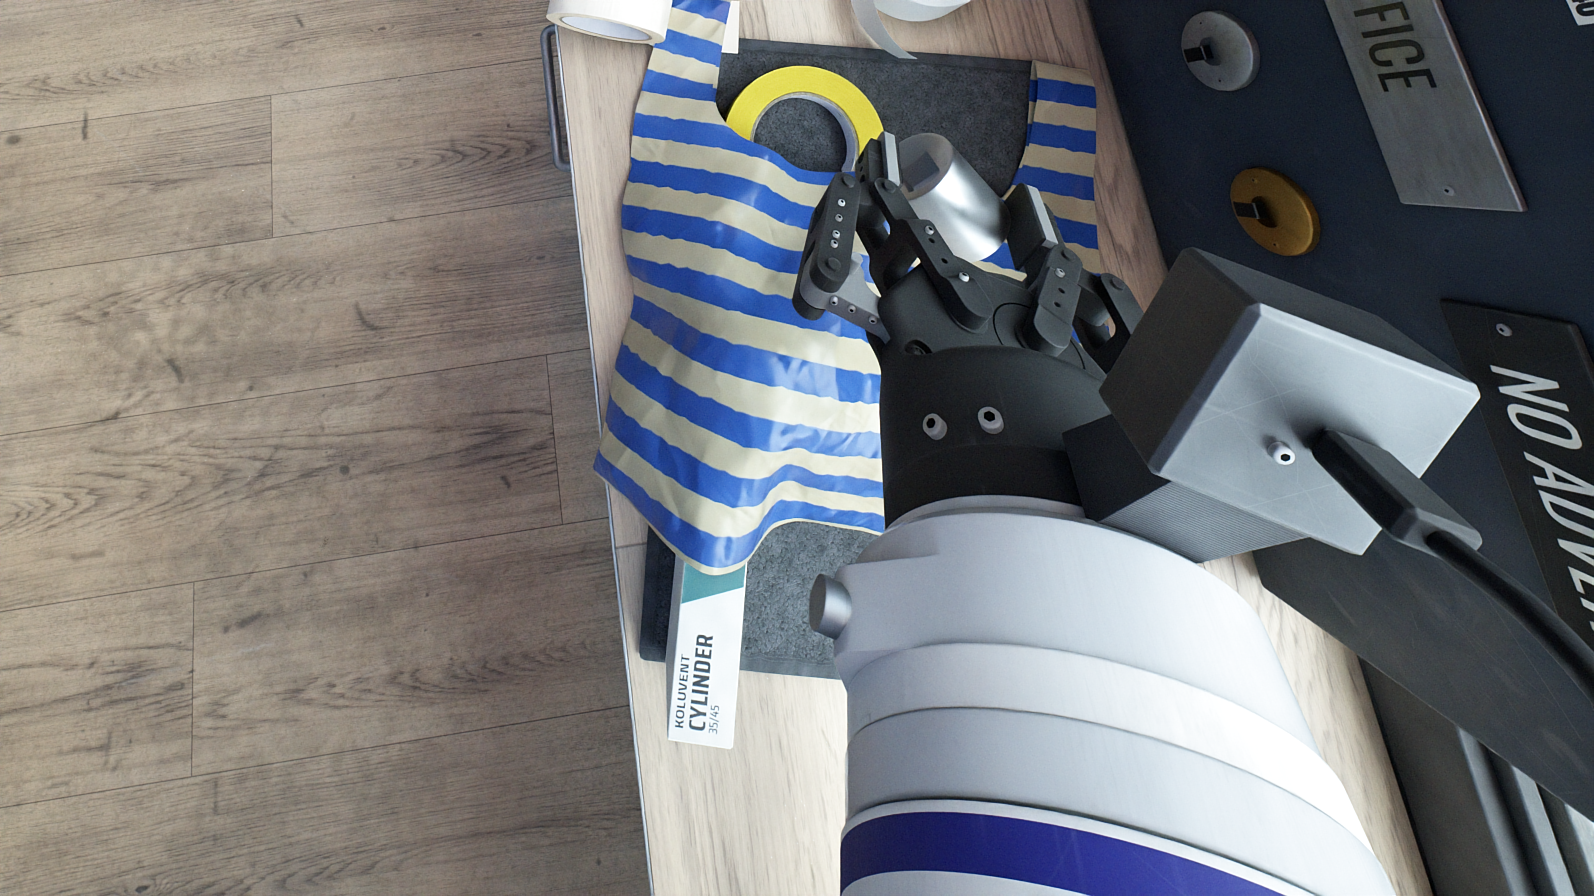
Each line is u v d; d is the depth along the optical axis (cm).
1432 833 41.7
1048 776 11.8
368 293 110.6
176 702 98.0
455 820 94.7
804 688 44.6
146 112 117.4
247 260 111.8
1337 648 45.0
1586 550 28.0
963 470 17.7
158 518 103.3
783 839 42.8
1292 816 11.4
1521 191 28.8
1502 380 30.1
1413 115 32.2
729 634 39.7
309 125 116.8
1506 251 29.6
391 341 108.9
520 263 111.5
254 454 105.3
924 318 23.0
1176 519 14.3
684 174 49.1
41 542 102.7
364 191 114.2
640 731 44.1
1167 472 13.2
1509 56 28.6
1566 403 28.0
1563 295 27.9
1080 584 14.1
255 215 113.4
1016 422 18.1
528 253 111.9
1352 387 12.4
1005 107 52.8
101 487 104.3
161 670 98.9
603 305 50.1
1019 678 13.1
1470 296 31.2
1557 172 27.6
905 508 18.3
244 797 95.4
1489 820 38.6
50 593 101.1
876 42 53.8
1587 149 26.6
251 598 100.9
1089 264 48.5
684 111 51.2
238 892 93.0
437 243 112.3
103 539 102.7
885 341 23.6
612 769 96.0
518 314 109.7
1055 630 13.6
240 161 115.5
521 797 95.3
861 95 50.7
